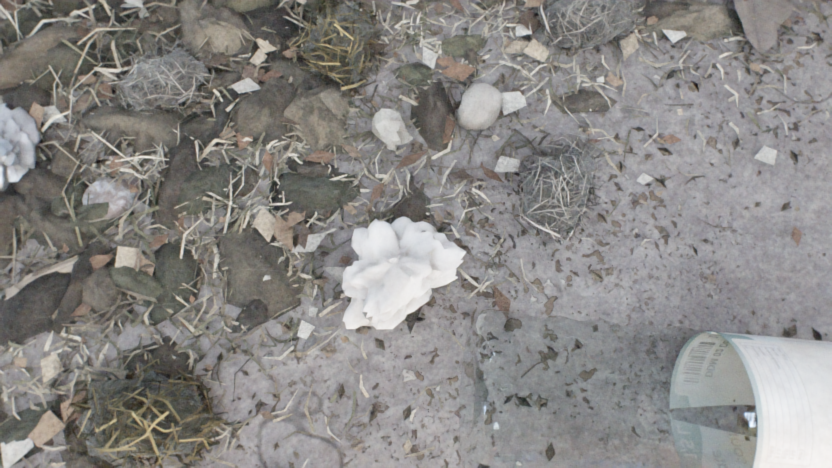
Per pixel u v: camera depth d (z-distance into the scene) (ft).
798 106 1.357
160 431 1.027
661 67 1.379
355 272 1.103
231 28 1.321
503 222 1.244
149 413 1.032
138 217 1.211
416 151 1.283
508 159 1.272
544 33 1.398
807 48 1.407
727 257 1.236
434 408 1.118
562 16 1.338
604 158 1.299
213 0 1.326
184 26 1.316
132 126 1.244
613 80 1.347
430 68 1.353
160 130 1.251
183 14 1.320
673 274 1.220
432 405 1.120
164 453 1.002
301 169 1.240
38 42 1.262
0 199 1.176
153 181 1.245
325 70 1.284
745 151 1.316
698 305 1.201
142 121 1.242
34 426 1.069
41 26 1.315
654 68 1.377
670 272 1.221
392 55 1.365
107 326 1.146
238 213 1.208
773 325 1.193
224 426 1.089
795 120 1.345
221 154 1.265
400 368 1.139
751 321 1.194
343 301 1.177
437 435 1.103
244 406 1.107
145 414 1.031
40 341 1.133
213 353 1.136
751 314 1.199
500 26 1.393
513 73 1.357
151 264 1.166
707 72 1.372
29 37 1.267
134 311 1.157
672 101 1.351
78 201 1.203
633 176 1.288
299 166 1.245
